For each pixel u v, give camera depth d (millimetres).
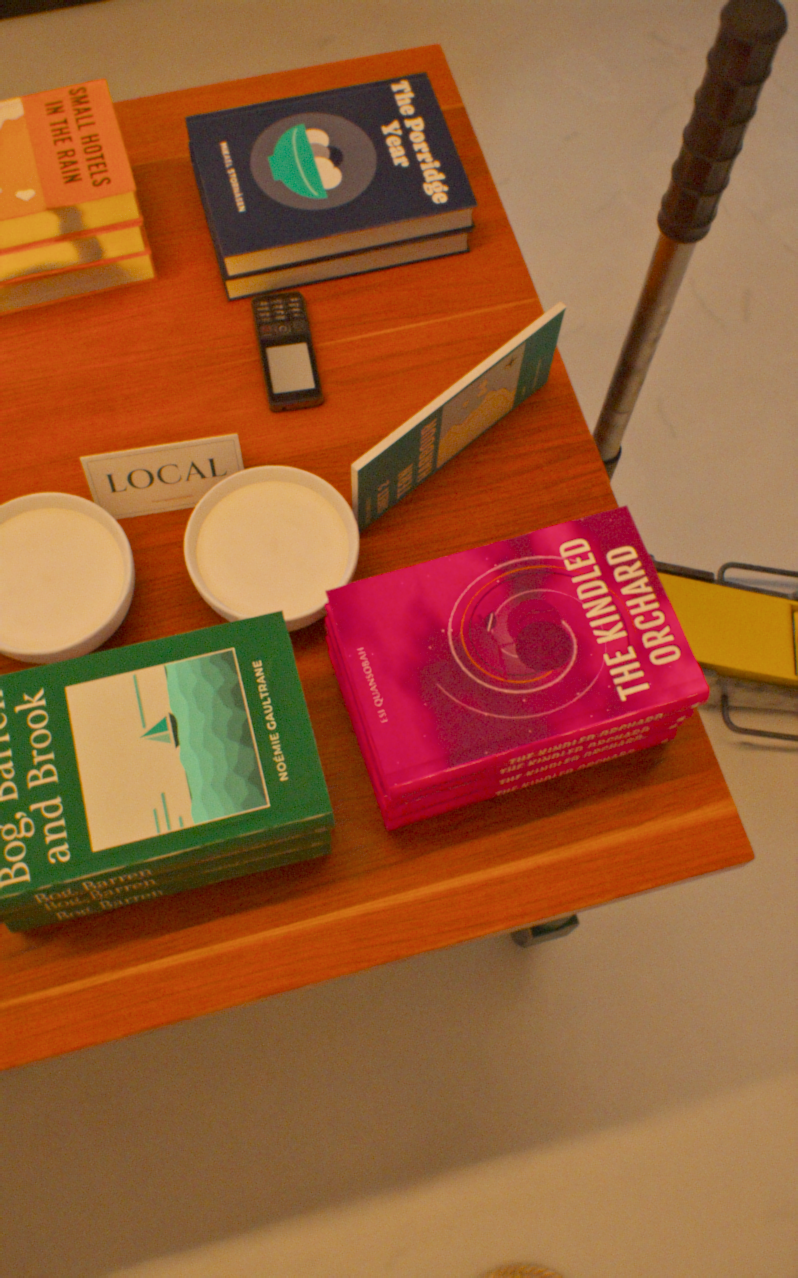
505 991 1590
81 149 999
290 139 1082
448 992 1587
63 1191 1479
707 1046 1570
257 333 1057
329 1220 1476
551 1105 1537
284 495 944
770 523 1879
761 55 766
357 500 940
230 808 784
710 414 1954
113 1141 1504
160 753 797
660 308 1018
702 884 1653
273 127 1087
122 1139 1505
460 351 1072
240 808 784
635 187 2137
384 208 1054
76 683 815
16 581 908
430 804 857
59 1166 1490
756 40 754
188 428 1032
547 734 808
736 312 2036
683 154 867
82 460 942
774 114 2219
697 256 2081
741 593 1696
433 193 1062
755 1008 1591
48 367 1052
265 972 857
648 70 2252
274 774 794
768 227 2111
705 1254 1473
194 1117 1518
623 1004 1588
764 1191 1503
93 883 771
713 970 1609
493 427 1042
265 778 792
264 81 1192
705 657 1639
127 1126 1512
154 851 772
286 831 786
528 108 2204
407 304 1090
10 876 763
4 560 914
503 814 907
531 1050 1562
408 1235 1472
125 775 791
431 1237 1472
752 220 2116
